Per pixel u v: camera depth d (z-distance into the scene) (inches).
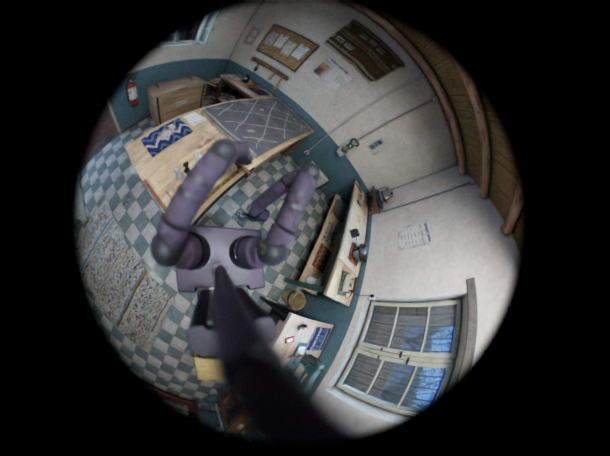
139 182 24.63
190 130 22.17
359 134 59.06
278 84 47.10
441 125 23.63
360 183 85.28
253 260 17.34
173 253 8.63
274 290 60.58
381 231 61.40
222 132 29.97
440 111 18.51
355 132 59.30
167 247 8.01
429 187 46.00
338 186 97.18
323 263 69.28
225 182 29.12
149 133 12.56
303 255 78.70
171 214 7.90
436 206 37.55
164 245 7.76
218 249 18.66
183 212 8.81
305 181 17.32
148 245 26.39
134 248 20.56
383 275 44.01
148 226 27.75
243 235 22.29
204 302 10.50
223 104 30.66
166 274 29.61
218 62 27.31
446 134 24.59
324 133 68.96
